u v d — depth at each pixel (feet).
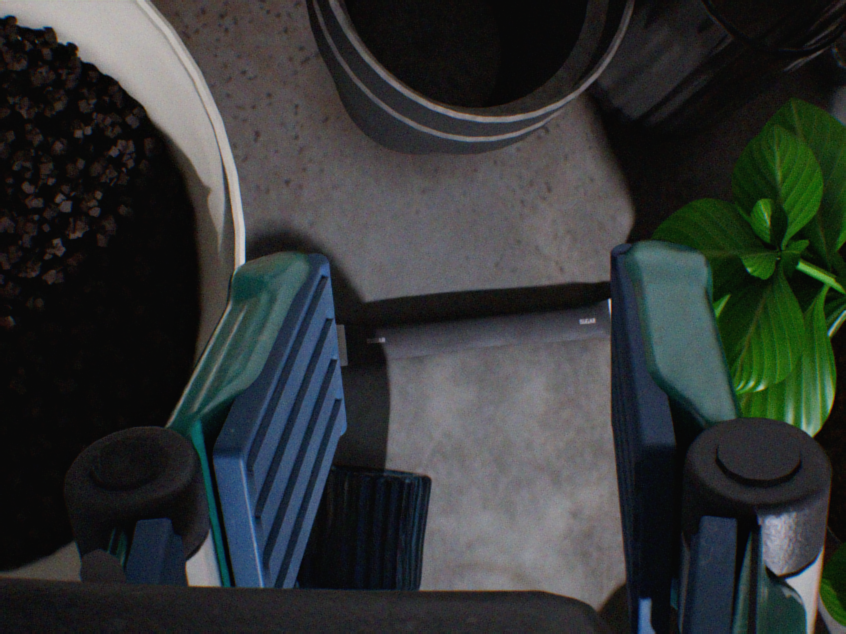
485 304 1.309
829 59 1.404
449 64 1.260
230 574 0.441
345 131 1.300
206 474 0.420
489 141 1.050
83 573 0.167
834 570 0.923
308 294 0.491
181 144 1.034
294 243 1.273
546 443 1.305
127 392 1.042
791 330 0.857
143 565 0.348
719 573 0.323
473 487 1.281
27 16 1.051
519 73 1.202
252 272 0.503
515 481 1.292
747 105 1.411
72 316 1.043
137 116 1.078
